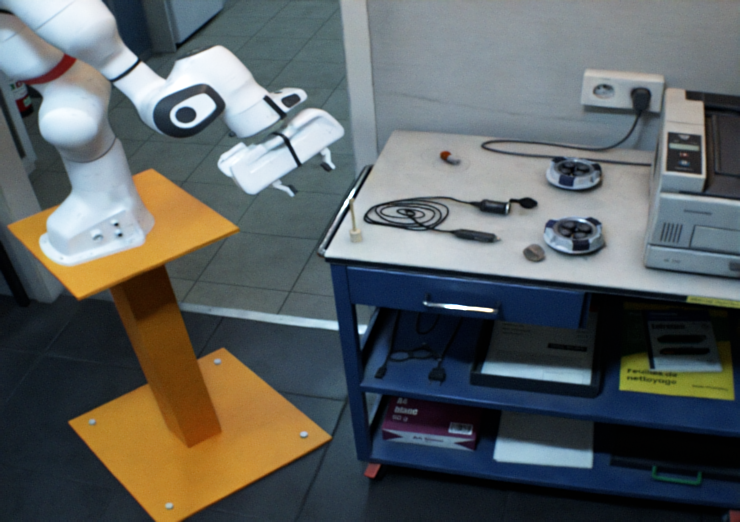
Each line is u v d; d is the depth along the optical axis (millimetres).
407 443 2060
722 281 1428
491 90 1789
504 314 1546
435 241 1557
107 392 2403
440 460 2012
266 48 4270
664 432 1991
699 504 1878
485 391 1787
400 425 2039
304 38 4348
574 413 1726
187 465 2166
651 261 1439
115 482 2141
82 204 1608
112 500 2094
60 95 1414
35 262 2607
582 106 1765
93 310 2695
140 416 2309
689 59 1621
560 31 1647
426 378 1826
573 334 1900
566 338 1891
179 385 2044
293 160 1445
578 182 1642
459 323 1951
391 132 1933
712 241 1371
